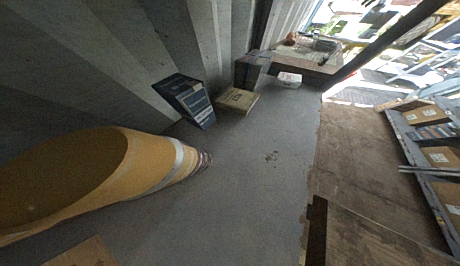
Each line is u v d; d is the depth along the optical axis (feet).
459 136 2.884
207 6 0.610
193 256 0.458
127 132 0.177
